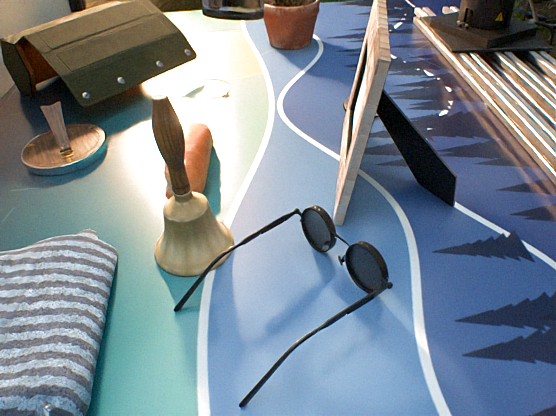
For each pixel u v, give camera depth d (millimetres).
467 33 767
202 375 346
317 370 345
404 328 371
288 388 335
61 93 766
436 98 690
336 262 432
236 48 896
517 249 436
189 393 335
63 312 358
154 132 367
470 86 719
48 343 330
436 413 316
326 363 350
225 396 332
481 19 766
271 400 328
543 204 486
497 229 459
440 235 455
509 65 706
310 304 394
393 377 338
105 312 385
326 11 1062
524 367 339
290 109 684
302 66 811
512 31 765
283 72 794
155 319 389
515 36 765
